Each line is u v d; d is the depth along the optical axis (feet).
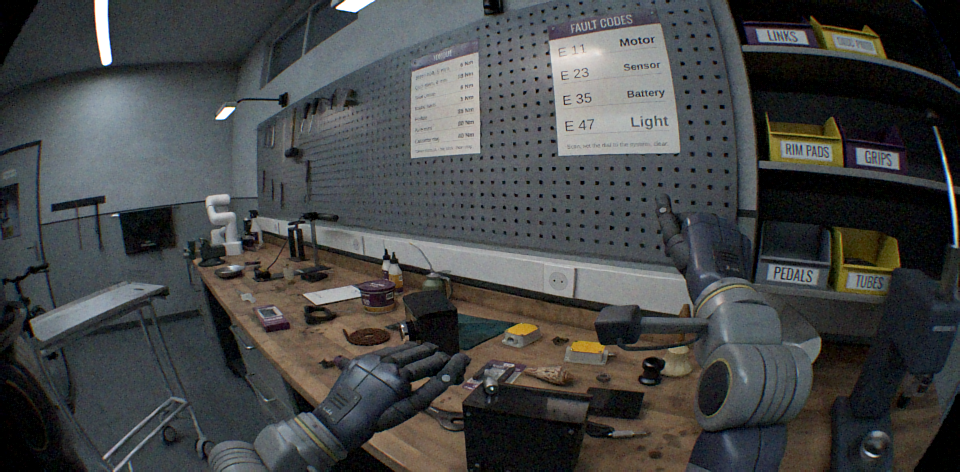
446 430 1.701
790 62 1.349
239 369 5.932
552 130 2.987
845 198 1.536
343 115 5.038
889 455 0.405
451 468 1.382
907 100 0.933
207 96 9.159
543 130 3.042
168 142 8.457
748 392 0.492
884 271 1.035
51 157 4.943
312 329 3.039
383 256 4.287
